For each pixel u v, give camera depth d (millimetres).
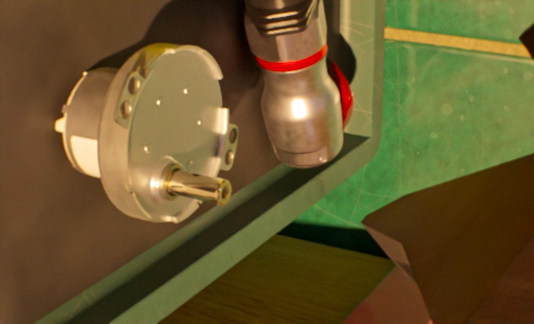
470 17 428
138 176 255
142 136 253
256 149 376
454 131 450
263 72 355
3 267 258
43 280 274
